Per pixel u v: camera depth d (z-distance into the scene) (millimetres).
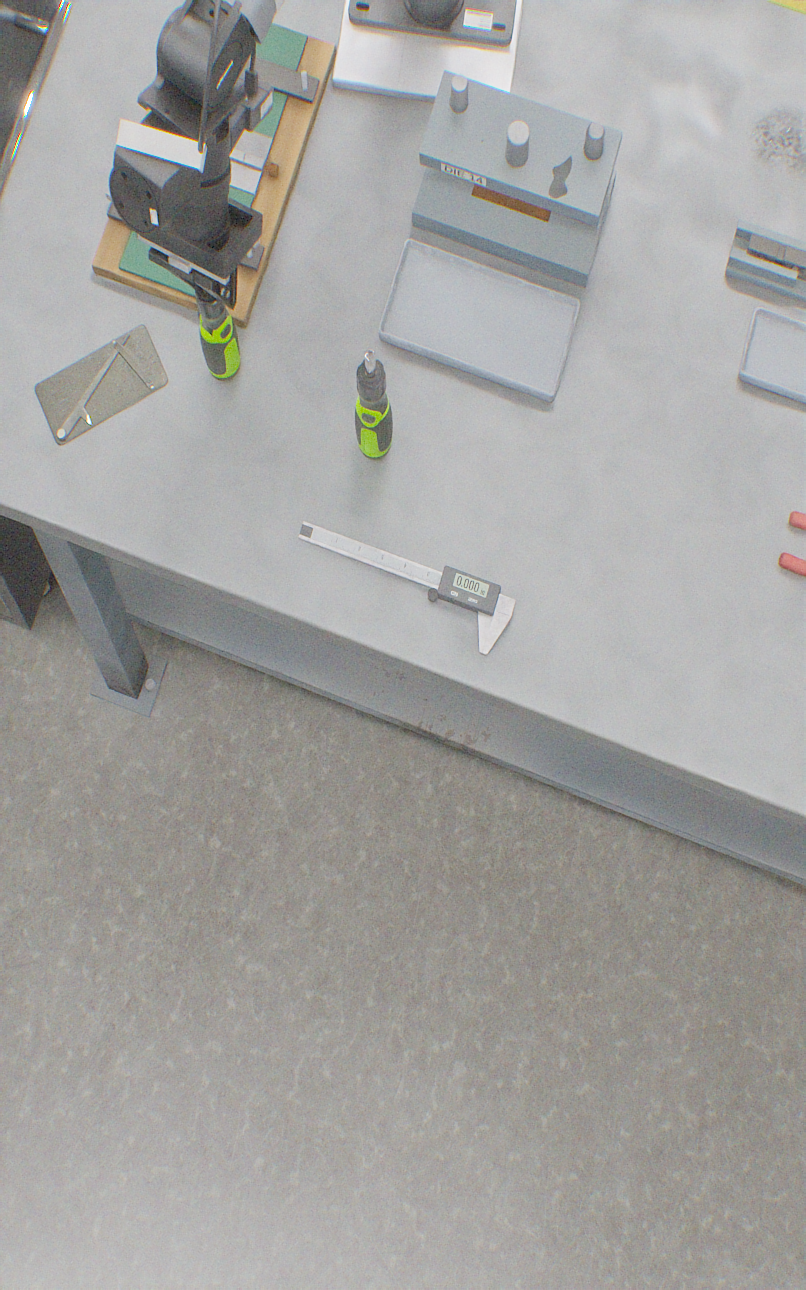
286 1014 2651
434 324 1939
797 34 2028
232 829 2725
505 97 1908
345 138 2003
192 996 2660
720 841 2477
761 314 1931
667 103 2008
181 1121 2613
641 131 1999
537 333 1934
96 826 2730
